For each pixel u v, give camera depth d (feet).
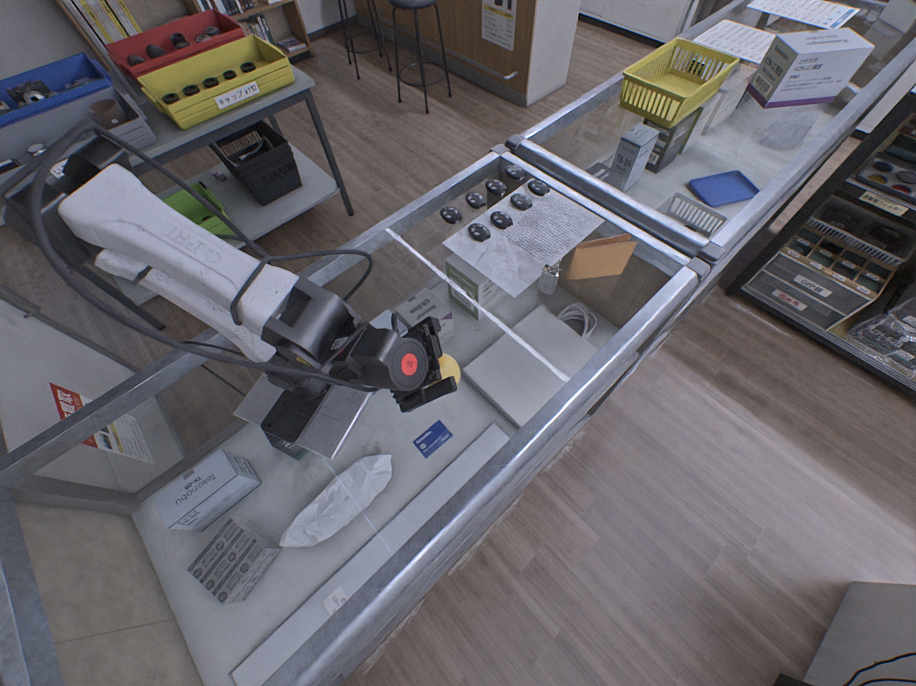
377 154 8.156
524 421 2.947
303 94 5.310
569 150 7.995
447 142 8.287
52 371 3.503
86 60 5.230
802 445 4.790
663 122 3.243
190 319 6.114
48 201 0.993
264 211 6.436
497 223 2.691
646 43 10.168
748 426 4.935
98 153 1.075
